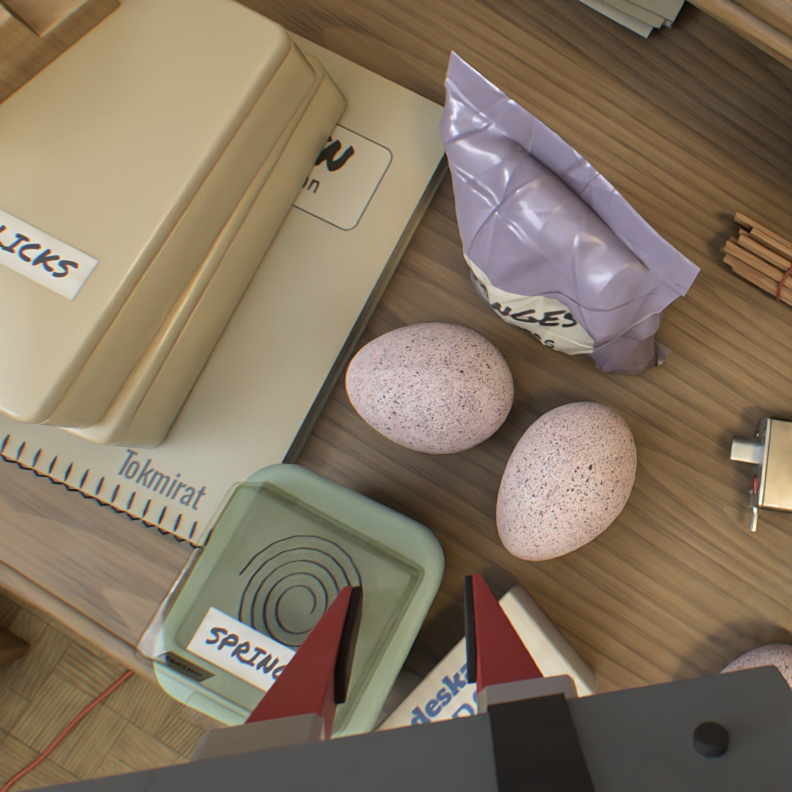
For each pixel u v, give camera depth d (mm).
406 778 106
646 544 381
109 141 298
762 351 409
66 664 913
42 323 282
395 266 390
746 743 118
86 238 290
